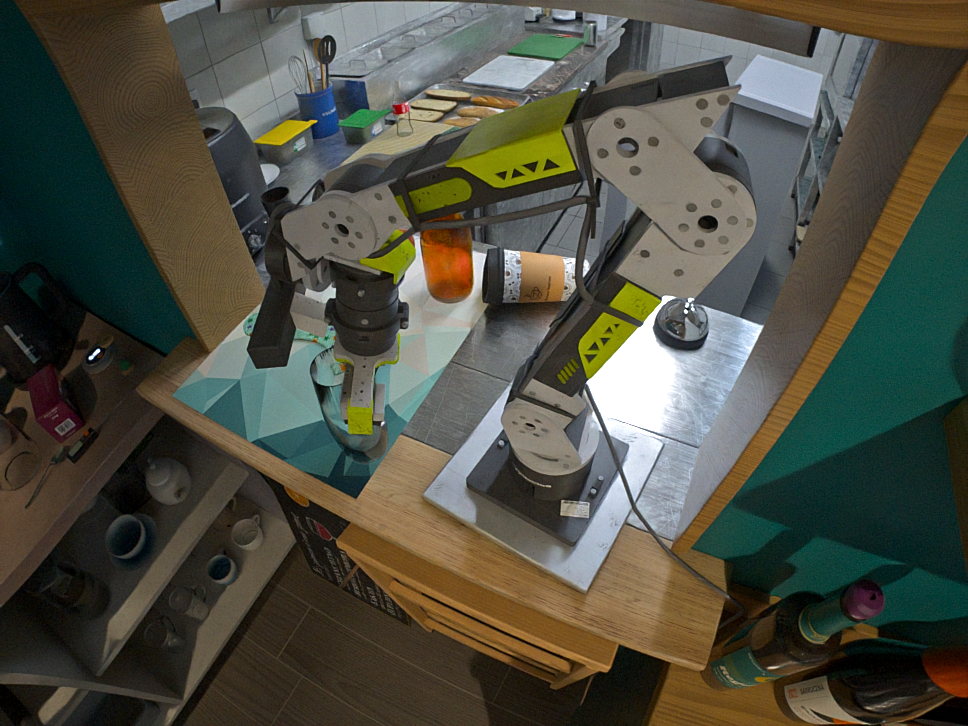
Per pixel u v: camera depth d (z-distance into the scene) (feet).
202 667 3.939
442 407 2.211
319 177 4.546
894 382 0.876
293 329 1.484
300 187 4.449
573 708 4.004
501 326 2.511
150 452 4.097
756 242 6.090
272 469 2.035
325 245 1.242
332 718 3.996
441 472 1.955
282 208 1.350
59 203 2.285
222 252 2.359
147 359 3.038
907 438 0.945
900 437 0.954
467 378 2.309
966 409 0.782
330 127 5.081
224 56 4.138
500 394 2.242
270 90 4.830
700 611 1.573
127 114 1.633
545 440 1.586
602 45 7.275
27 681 2.317
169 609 4.300
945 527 1.057
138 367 2.995
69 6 1.121
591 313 1.143
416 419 2.175
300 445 2.107
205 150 2.051
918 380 0.840
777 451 1.189
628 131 0.801
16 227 2.980
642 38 10.529
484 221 1.005
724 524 1.531
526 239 6.789
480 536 1.821
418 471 2.011
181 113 1.859
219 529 4.805
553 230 8.618
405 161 1.155
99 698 3.564
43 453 2.557
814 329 0.902
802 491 1.244
